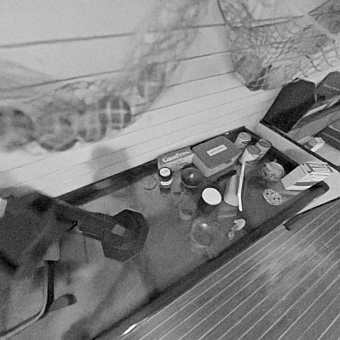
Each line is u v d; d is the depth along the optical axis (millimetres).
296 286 1146
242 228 603
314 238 1365
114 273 512
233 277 1189
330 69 942
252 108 854
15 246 192
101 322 436
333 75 952
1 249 210
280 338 975
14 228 206
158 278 501
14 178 486
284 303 1085
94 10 297
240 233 591
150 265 526
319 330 996
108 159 621
